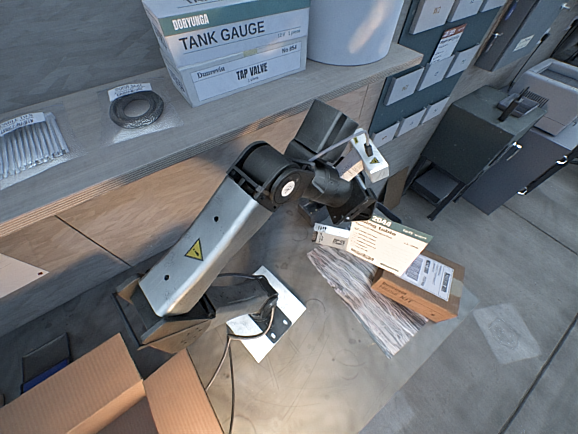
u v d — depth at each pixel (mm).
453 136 1455
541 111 1324
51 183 265
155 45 403
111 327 648
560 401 1238
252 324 644
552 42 1725
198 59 315
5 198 253
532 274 1647
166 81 400
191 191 682
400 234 454
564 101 1314
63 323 654
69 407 426
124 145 303
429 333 637
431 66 924
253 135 672
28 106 359
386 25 392
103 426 514
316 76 407
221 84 352
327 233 726
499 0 879
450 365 1339
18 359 603
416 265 643
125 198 573
